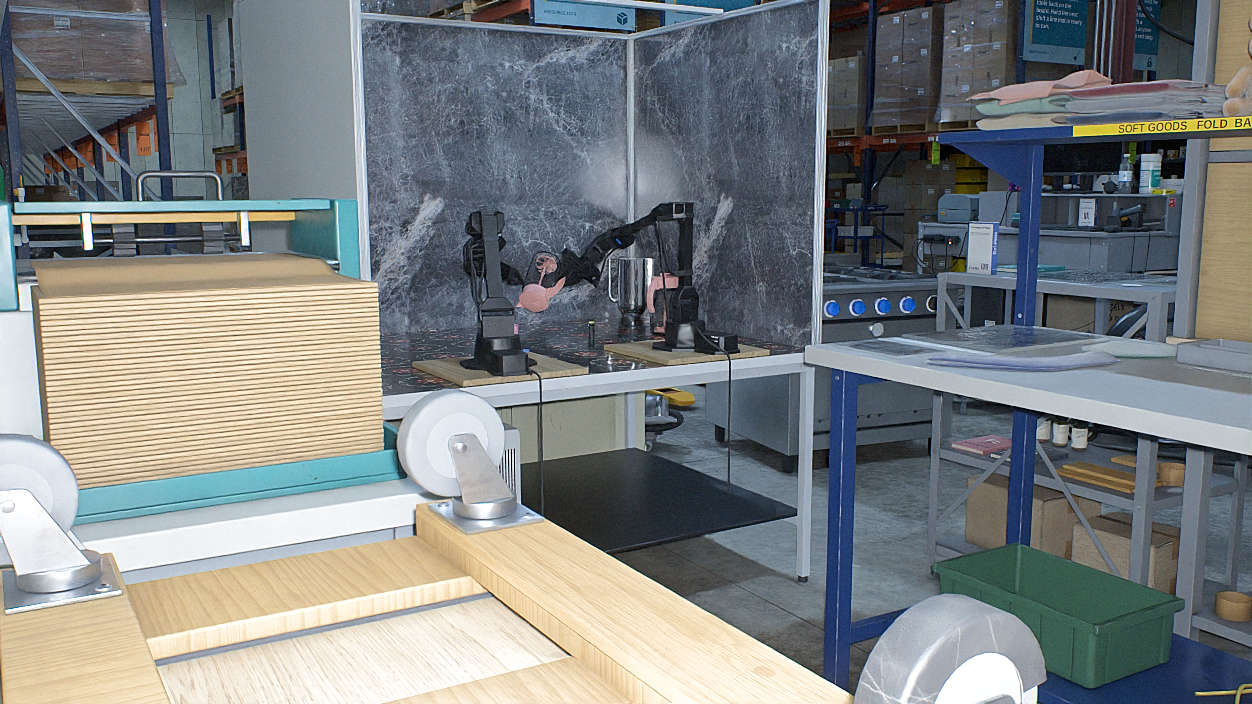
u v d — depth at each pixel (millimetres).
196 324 1266
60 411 1205
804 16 3382
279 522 1267
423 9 11957
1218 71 2590
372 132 3760
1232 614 2726
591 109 4188
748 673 717
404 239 3868
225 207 1486
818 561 3756
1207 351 2254
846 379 2538
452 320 4002
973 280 3338
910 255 14724
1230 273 2604
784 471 4933
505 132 4016
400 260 3871
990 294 6528
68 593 851
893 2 15819
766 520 3480
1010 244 5793
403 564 1020
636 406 4557
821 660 2972
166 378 1257
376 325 1378
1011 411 6238
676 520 3465
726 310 3852
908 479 4801
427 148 3869
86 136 13328
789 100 3474
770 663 732
